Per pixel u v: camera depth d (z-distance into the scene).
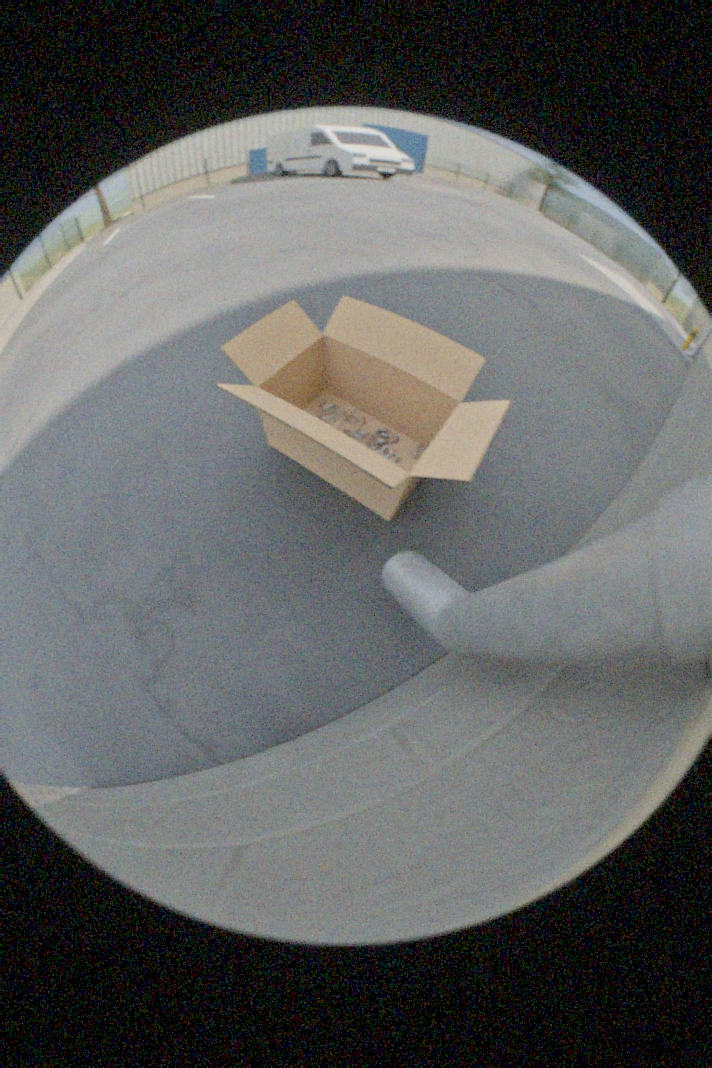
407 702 0.457
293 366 0.633
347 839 0.150
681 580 0.066
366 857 0.118
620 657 0.114
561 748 0.134
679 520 0.072
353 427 0.793
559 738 0.146
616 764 0.076
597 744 0.107
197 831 0.199
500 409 0.490
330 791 0.256
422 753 0.264
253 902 0.067
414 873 0.084
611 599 0.116
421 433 0.739
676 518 0.075
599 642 0.126
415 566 0.513
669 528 0.079
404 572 0.515
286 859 0.133
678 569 0.069
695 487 0.068
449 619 0.378
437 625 0.416
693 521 0.064
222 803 0.289
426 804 0.164
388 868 0.097
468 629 0.313
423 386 0.606
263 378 0.582
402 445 0.774
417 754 0.269
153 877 0.073
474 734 0.240
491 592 0.293
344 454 0.439
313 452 0.661
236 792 0.325
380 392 0.704
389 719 0.420
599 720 0.128
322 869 0.112
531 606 0.201
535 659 0.208
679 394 1.134
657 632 0.081
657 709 0.082
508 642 0.233
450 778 0.187
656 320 2.322
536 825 0.078
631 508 0.509
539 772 0.126
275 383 0.622
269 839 0.177
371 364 0.640
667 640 0.072
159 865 0.101
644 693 0.108
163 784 0.427
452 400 0.588
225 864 0.125
